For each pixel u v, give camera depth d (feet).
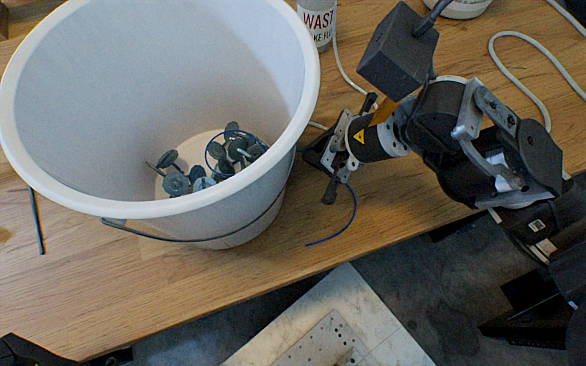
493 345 4.003
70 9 1.022
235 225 1.182
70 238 1.573
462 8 2.138
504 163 0.981
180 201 0.739
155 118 1.543
